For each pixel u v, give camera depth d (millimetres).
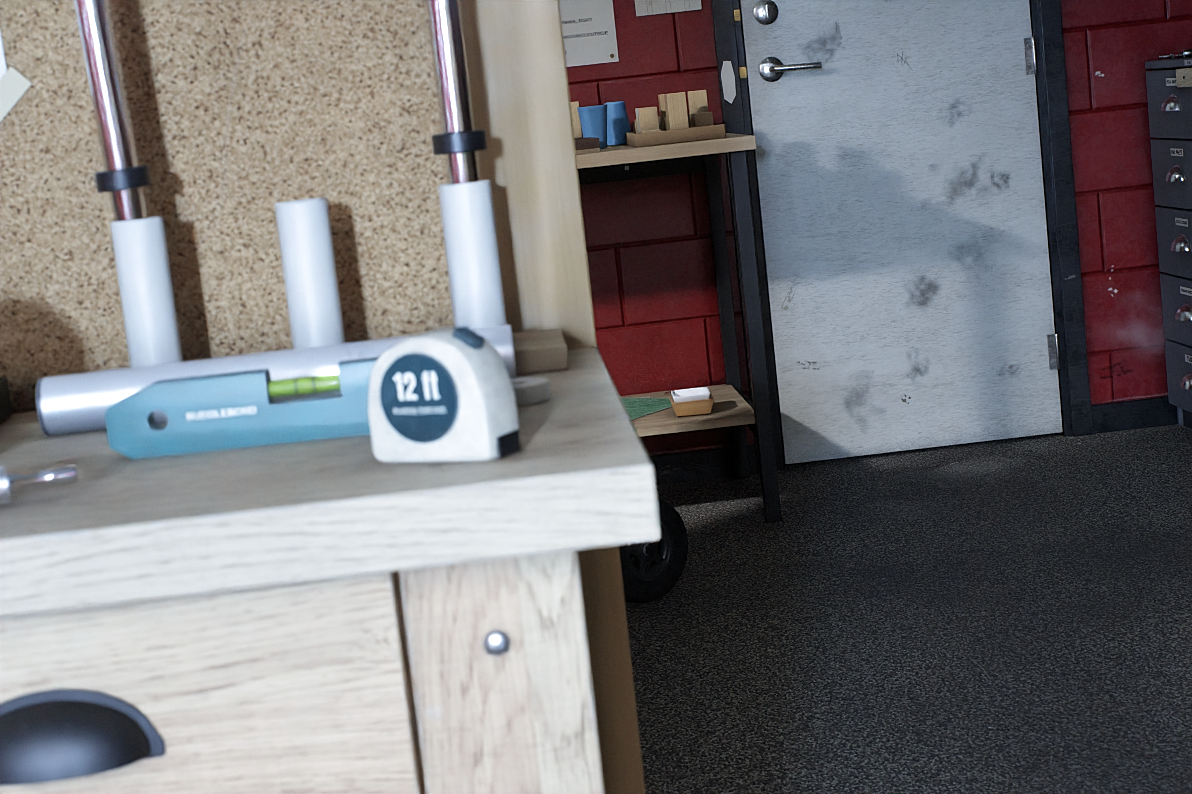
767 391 4623
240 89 1467
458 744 1047
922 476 4998
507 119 1473
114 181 1370
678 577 4083
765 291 5218
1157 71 5073
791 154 5175
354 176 1479
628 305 5205
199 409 1183
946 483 4884
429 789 1049
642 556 4036
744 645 3669
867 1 5134
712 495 5047
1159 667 3276
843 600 3906
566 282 1491
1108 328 5277
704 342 5227
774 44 5136
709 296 5212
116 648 1013
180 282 1483
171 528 984
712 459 5261
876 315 5241
